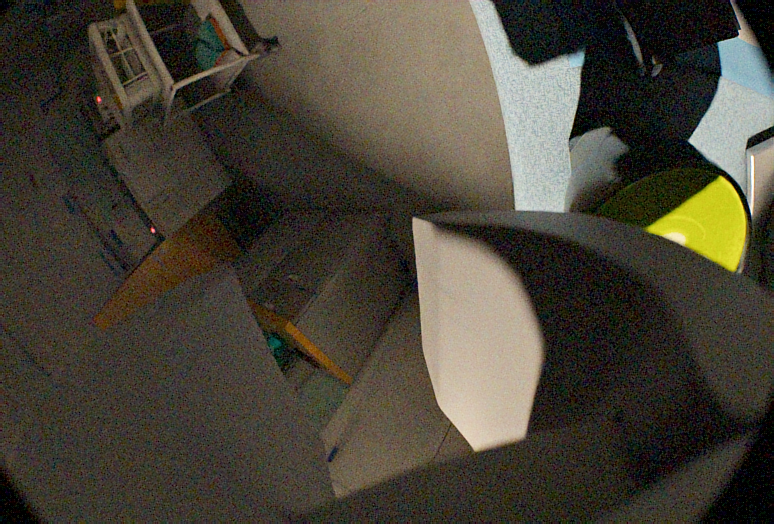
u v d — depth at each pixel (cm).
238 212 277.3
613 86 7.6
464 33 67.0
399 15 72.0
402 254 174.8
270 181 197.8
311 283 114.4
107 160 131.5
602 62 7.1
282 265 138.8
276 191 203.7
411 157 117.9
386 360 134.3
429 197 129.2
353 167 141.8
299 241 153.4
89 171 144.8
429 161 114.2
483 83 77.1
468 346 5.5
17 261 78.4
